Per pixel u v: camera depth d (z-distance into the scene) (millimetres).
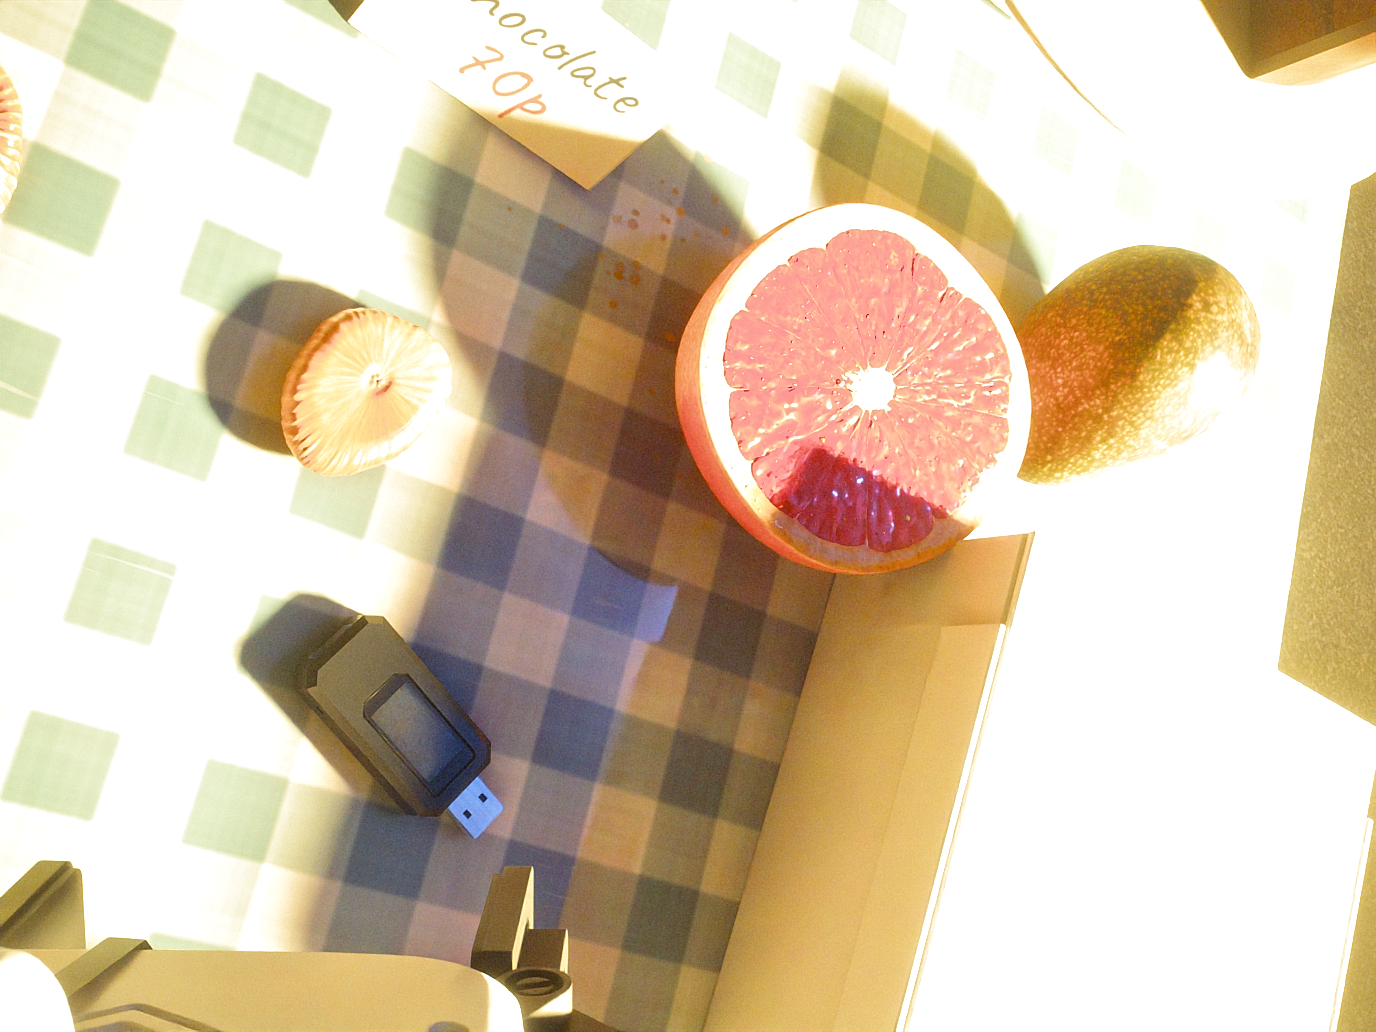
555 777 462
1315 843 509
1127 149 621
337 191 440
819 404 461
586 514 475
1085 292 527
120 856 394
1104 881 455
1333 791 516
